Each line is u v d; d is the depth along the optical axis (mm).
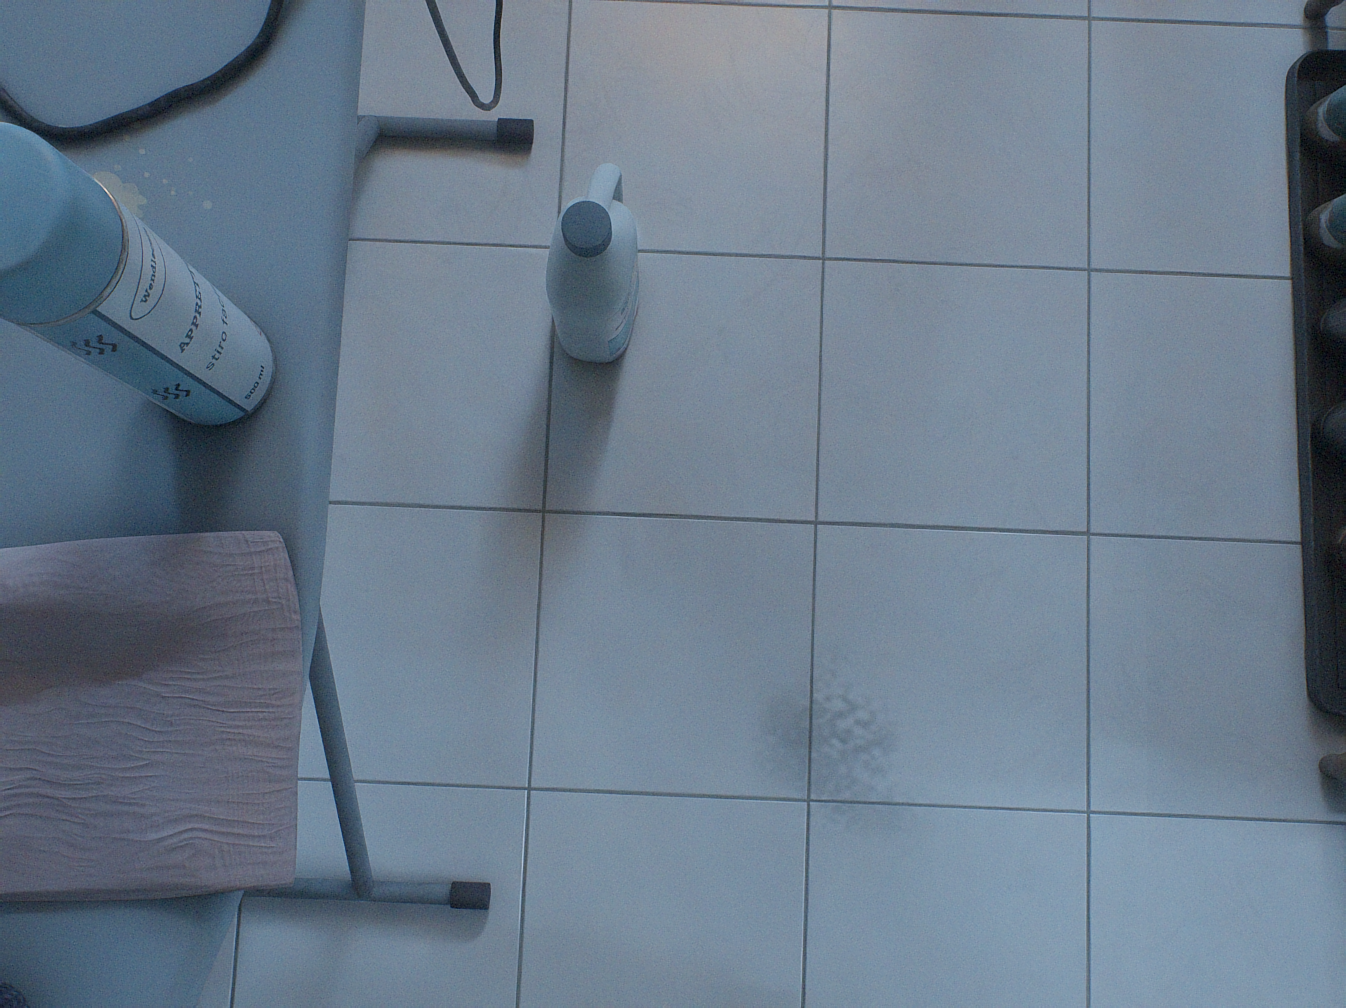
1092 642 1556
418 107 1636
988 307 1606
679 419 1588
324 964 1508
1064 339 1601
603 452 1583
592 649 1553
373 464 1580
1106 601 1562
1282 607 1562
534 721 1544
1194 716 1546
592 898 1518
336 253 690
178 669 649
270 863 639
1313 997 1506
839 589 1563
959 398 1592
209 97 696
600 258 1342
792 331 1602
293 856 644
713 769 1537
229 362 613
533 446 1583
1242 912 1518
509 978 1507
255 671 648
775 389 1593
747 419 1588
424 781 1534
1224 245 1616
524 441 1584
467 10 1652
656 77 1642
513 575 1564
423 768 1536
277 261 685
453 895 1491
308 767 1536
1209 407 1591
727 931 1514
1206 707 1547
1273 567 1568
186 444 673
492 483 1578
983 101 1639
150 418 675
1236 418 1590
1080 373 1596
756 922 1515
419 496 1576
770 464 1581
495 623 1557
